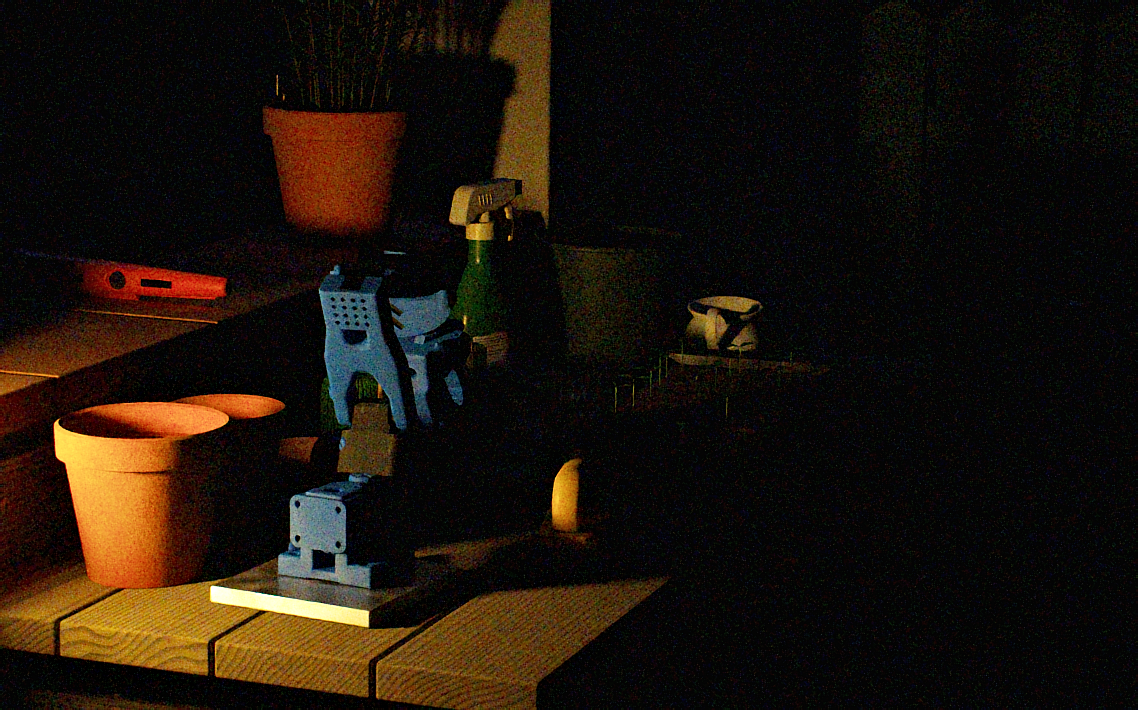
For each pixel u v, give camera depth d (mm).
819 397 2714
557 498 2148
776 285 4513
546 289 3012
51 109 7355
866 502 2883
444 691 1915
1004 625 4496
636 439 2525
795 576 2636
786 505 2459
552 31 3194
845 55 4462
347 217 2924
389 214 2962
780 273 4506
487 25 3215
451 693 1913
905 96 4360
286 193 2945
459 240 3007
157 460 2067
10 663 2091
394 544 2134
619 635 2042
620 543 2260
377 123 2894
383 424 2129
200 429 2183
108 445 2063
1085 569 4452
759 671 3753
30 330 2429
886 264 4417
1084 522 4437
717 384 2719
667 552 2234
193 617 2034
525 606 2073
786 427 2580
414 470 2506
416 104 3267
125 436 2184
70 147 7355
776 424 2502
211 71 7158
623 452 2535
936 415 4450
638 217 3456
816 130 4440
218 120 7177
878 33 4349
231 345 2516
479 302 2849
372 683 1938
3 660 2093
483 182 2858
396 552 2106
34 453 2183
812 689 3858
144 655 2000
